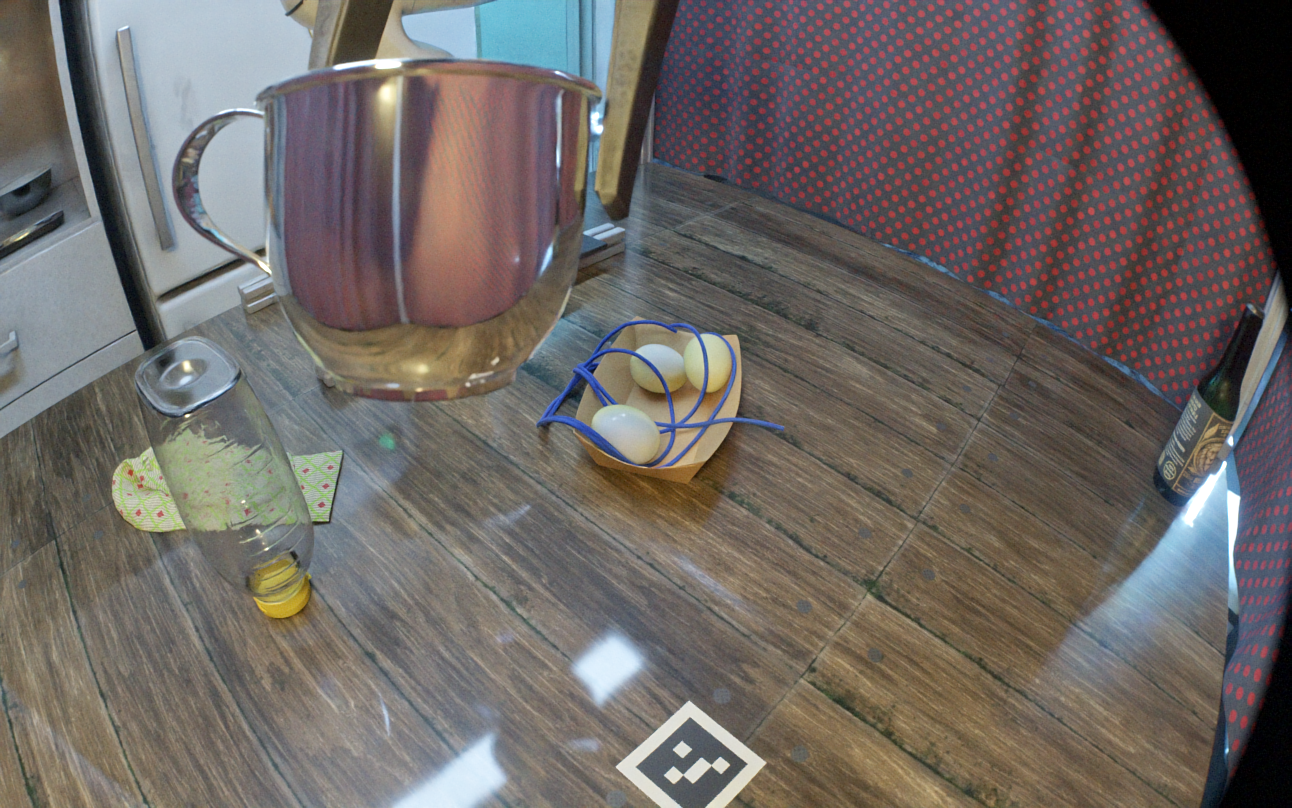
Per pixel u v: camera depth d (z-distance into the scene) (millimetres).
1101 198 575
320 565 451
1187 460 427
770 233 867
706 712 365
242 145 879
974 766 316
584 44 2092
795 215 926
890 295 742
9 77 891
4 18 792
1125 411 575
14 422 888
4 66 864
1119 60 454
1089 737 311
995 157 659
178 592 429
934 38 637
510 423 563
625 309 701
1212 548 411
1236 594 546
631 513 485
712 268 777
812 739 346
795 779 328
